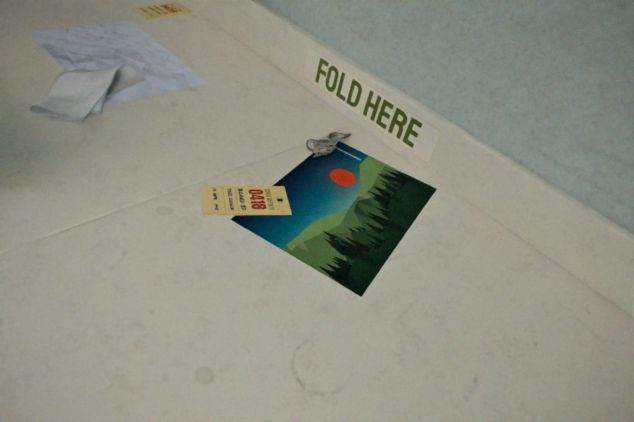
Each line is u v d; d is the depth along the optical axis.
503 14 0.670
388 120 0.856
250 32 1.048
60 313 0.502
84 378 0.457
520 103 0.697
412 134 0.829
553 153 0.689
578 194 0.684
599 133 0.636
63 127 0.730
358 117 0.907
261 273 0.595
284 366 0.508
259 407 0.470
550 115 0.673
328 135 0.869
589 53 0.611
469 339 0.585
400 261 0.661
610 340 0.631
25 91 0.779
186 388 0.470
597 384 0.574
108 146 0.718
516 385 0.549
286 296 0.576
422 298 0.619
